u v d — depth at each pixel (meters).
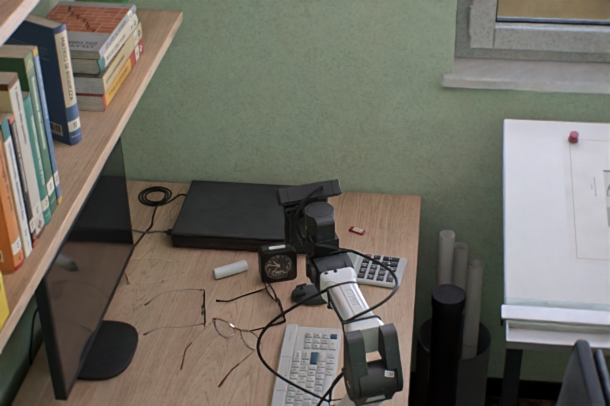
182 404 2.321
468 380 3.069
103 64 2.125
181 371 2.410
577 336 2.353
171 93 2.952
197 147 3.036
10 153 1.630
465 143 2.920
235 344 2.484
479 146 2.919
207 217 2.840
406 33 2.768
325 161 3.008
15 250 1.679
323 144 2.979
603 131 2.747
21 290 1.651
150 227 2.887
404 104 2.879
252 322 2.550
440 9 2.720
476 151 2.929
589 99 2.802
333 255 2.039
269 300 2.619
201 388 2.362
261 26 2.809
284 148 3.002
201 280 2.692
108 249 2.417
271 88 2.904
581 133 2.746
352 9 2.751
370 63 2.827
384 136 2.940
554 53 2.847
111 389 2.364
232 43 2.846
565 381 2.117
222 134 3.003
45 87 1.983
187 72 2.911
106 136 2.052
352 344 1.827
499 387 3.360
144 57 2.344
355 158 2.990
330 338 2.471
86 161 1.974
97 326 2.368
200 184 2.979
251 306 2.601
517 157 2.701
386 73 2.836
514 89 2.782
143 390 2.360
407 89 2.854
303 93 2.900
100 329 2.513
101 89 2.122
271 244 2.661
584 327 2.347
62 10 2.267
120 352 2.445
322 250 2.050
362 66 2.834
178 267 2.740
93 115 2.124
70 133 2.010
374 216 2.919
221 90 2.927
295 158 3.015
